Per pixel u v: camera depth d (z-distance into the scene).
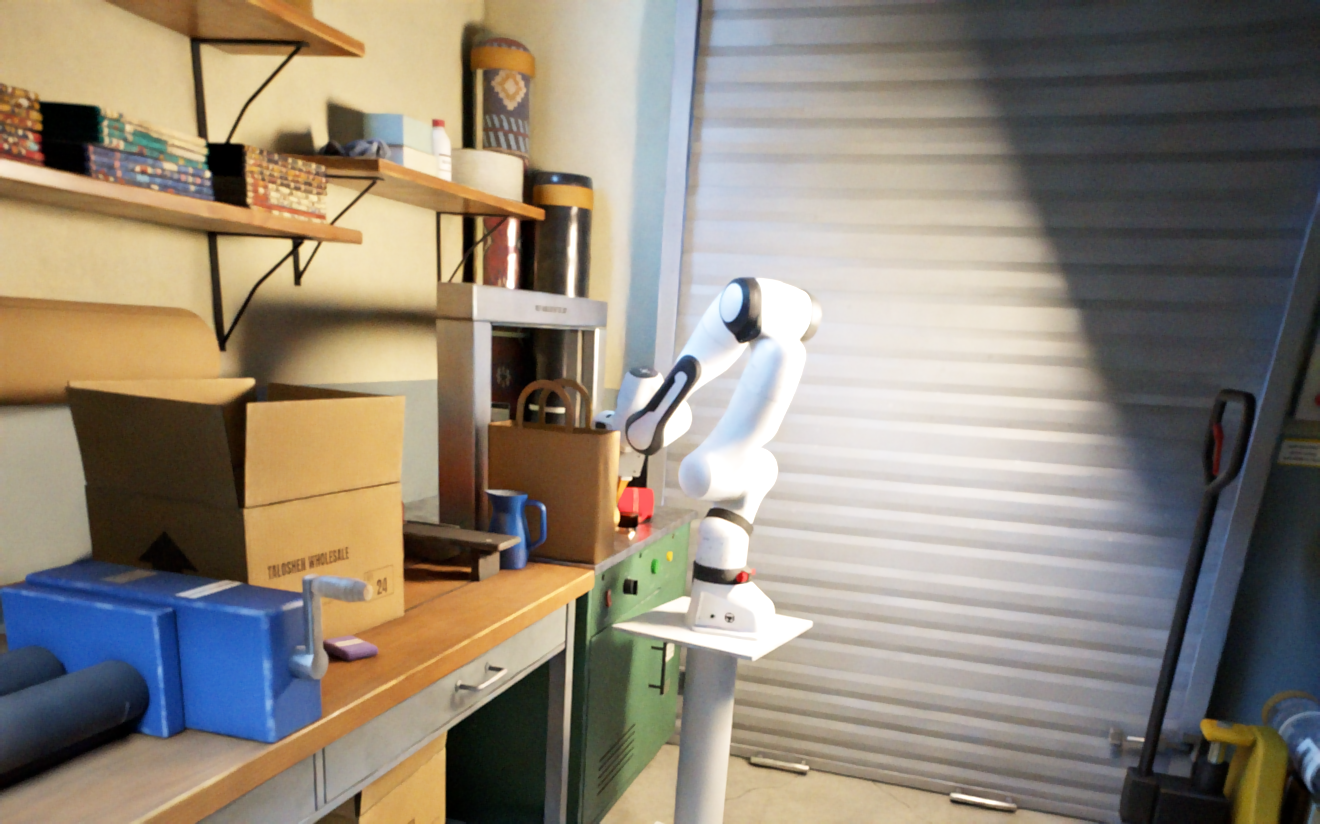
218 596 1.196
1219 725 2.495
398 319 2.797
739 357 3.005
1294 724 2.618
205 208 1.703
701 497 2.138
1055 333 2.753
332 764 1.385
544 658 2.062
